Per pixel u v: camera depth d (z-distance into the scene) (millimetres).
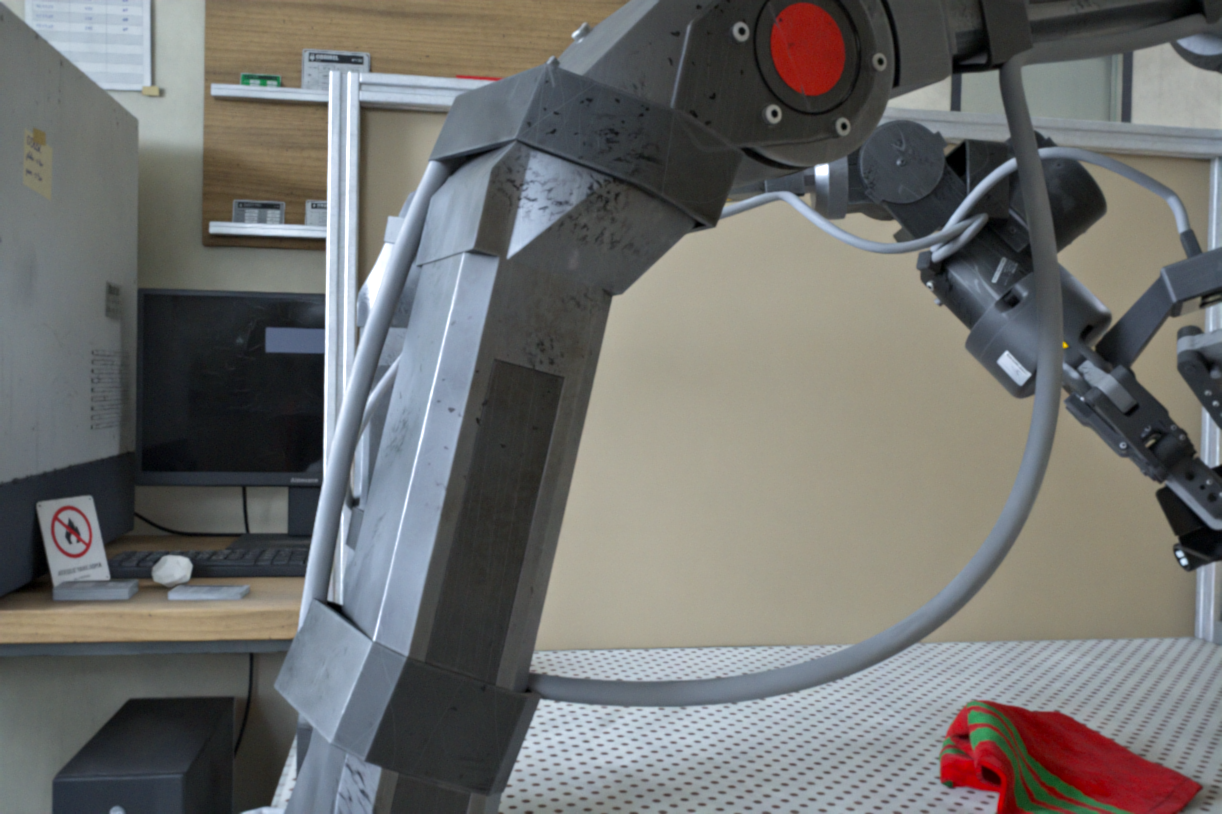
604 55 268
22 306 1372
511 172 265
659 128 264
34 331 1414
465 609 264
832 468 1276
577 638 1230
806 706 1033
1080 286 653
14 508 1357
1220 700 1082
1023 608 1321
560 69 267
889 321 1283
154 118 1993
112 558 1571
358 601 280
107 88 1971
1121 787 812
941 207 674
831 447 1275
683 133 266
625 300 1229
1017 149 326
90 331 1641
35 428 1423
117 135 1760
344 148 1151
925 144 672
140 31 1977
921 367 1291
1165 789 811
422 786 260
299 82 2015
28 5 1948
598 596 1233
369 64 2029
